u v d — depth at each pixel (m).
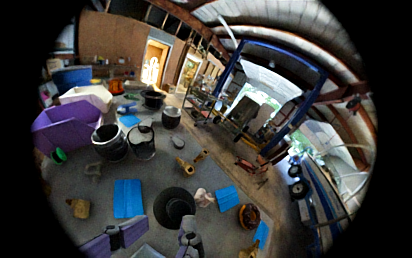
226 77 2.701
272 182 1.441
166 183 0.187
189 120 2.063
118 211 0.068
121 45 0.854
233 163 1.499
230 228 0.130
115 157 0.130
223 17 1.172
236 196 0.223
